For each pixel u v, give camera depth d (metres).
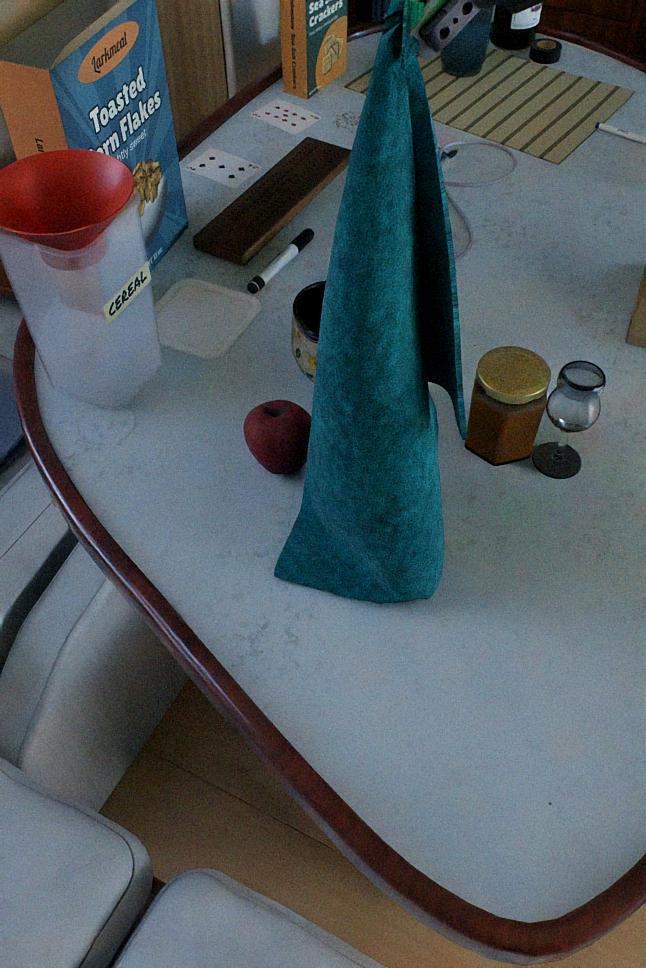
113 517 0.803
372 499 0.667
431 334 0.660
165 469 0.839
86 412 0.888
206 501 0.815
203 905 0.854
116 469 0.840
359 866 0.622
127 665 1.238
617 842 0.619
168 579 0.761
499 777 0.649
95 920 0.855
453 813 0.633
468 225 1.079
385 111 0.482
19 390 0.891
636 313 0.960
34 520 1.123
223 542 0.785
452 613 0.738
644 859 0.603
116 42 0.839
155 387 0.910
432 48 0.461
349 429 0.628
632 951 1.213
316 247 1.060
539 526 0.794
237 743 1.405
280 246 1.062
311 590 0.753
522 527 0.794
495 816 0.631
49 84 0.770
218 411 0.888
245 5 1.353
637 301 0.973
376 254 0.536
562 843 0.619
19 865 0.874
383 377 0.594
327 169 1.137
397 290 0.559
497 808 0.635
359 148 0.497
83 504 0.799
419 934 1.228
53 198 0.797
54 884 0.862
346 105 1.275
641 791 0.642
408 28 0.452
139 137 0.925
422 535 0.695
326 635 0.725
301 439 0.795
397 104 0.484
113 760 1.311
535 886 0.601
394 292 0.558
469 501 0.813
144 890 0.908
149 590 0.739
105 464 0.844
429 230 0.561
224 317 0.978
